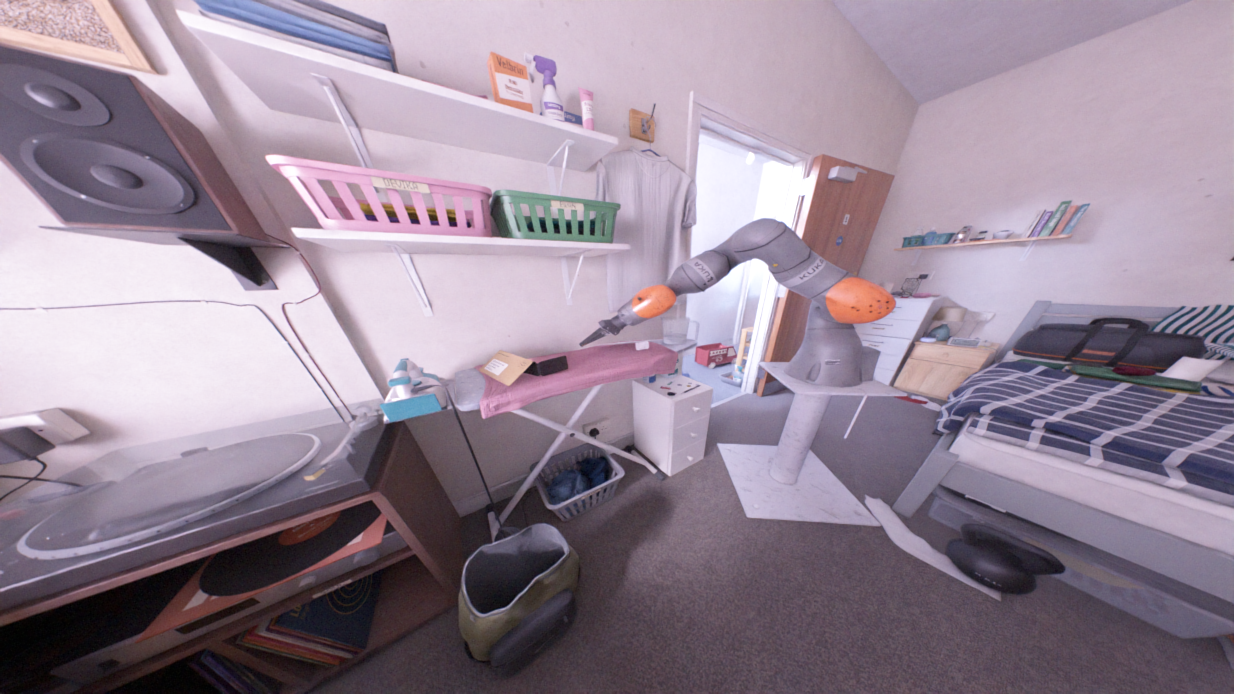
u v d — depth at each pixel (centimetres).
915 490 98.3
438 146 65.9
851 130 153.7
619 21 75.8
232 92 48.9
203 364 57.3
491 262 81.6
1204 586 60.3
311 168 42.2
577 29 71.5
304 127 54.4
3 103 30.5
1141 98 130.1
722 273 78.9
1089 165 144.6
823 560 88.7
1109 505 68.9
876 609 75.4
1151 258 138.8
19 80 30.6
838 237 167.6
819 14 111.3
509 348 94.9
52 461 51.9
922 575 83.5
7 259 42.6
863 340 210.0
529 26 66.4
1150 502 64.3
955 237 181.4
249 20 38.5
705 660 66.5
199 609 46.0
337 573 56.0
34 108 31.5
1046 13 120.6
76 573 35.1
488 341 90.1
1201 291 131.8
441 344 82.8
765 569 86.6
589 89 78.1
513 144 67.3
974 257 184.4
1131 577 69.7
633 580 84.6
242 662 51.6
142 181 36.9
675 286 87.0
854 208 162.9
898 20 121.8
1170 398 94.7
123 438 55.4
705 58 92.9
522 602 59.7
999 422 88.2
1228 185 121.3
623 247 76.9
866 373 90.1
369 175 45.7
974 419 90.4
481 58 64.1
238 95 49.3
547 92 61.8
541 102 62.6
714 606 77.3
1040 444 76.8
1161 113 127.7
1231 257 124.8
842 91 137.0
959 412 98.5
